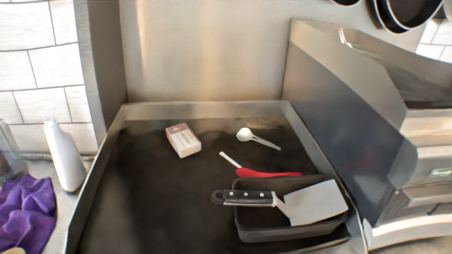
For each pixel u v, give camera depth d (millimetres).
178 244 400
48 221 416
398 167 300
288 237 397
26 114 543
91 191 463
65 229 423
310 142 617
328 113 533
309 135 623
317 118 591
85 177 566
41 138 585
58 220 438
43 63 486
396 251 394
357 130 416
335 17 750
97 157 513
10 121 547
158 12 701
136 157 599
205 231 427
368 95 379
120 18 693
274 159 611
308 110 644
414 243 407
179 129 670
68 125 577
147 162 585
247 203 403
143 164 578
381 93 342
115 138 654
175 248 392
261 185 477
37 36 453
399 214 346
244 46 781
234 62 804
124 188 505
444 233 374
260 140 671
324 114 553
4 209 407
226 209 474
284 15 740
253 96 871
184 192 509
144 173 551
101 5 527
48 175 551
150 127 721
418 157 263
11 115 538
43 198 450
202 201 490
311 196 446
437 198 298
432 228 364
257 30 759
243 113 782
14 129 560
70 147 499
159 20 713
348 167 445
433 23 780
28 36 450
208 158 610
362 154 398
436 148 269
